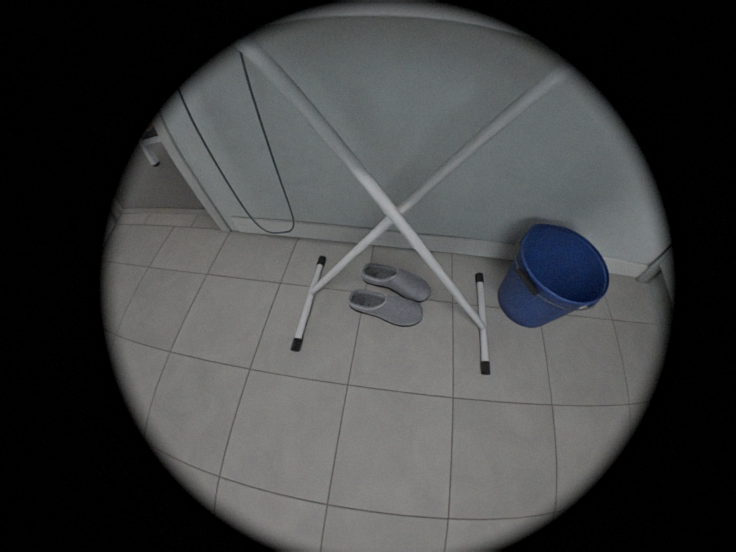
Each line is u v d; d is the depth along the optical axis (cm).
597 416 71.5
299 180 81.0
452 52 46.1
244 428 69.4
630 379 76.9
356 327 86.4
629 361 80.3
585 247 74.7
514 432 70.2
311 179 80.2
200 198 90.2
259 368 78.7
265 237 106.1
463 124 59.6
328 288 94.3
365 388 76.5
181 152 73.3
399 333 85.6
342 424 71.2
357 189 81.8
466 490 62.7
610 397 74.3
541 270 91.4
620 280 98.4
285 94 28.2
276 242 104.8
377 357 81.4
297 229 101.4
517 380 78.1
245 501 59.3
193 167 78.8
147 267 97.7
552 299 65.9
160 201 119.2
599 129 53.0
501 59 45.5
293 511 59.1
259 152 72.7
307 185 82.5
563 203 75.1
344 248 103.7
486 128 35.2
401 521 58.8
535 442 68.6
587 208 74.9
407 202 49.3
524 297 74.7
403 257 101.9
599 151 58.1
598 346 83.6
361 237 101.1
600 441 67.3
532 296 71.2
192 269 97.4
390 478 64.3
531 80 47.9
